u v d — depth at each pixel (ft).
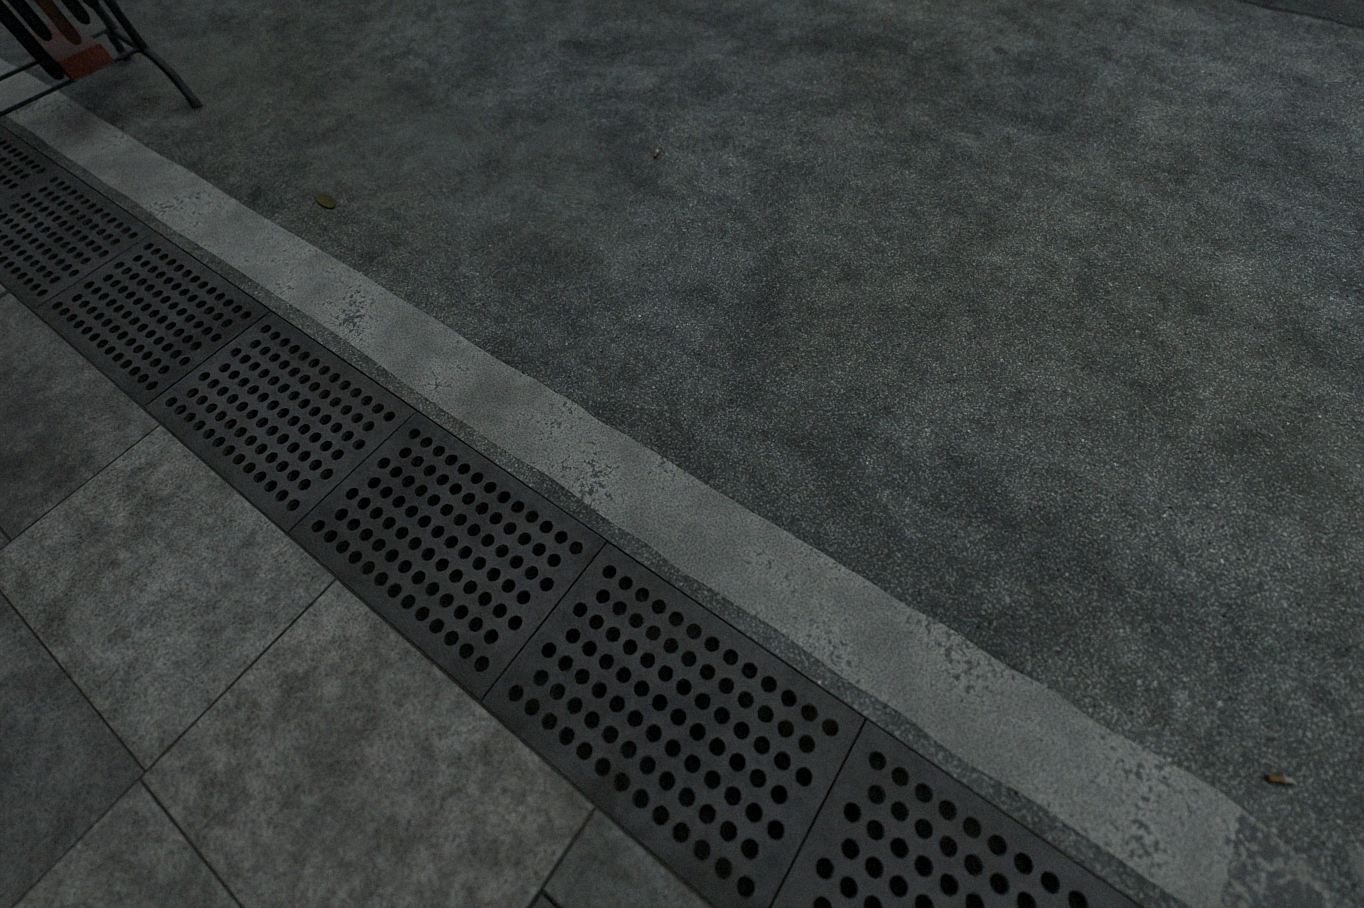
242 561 3.528
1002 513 3.443
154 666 3.248
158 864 2.791
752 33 6.169
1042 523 3.401
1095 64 5.599
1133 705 2.919
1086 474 3.538
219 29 6.772
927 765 2.837
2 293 4.786
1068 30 5.907
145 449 3.960
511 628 3.347
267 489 3.800
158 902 2.718
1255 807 2.691
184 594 3.444
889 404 3.848
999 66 5.659
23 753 3.060
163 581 3.490
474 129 5.571
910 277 4.384
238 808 2.889
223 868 2.770
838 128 5.307
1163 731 2.858
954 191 4.823
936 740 2.884
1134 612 3.135
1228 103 5.212
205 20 6.896
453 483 3.720
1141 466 3.546
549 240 4.770
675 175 5.095
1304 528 3.313
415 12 6.744
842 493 3.555
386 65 6.210
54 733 3.101
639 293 4.437
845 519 3.472
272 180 5.336
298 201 5.171
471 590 3.468
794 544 3.410
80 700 3.177
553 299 4.450
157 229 5.077
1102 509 3.425
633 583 3.347
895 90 5.550
